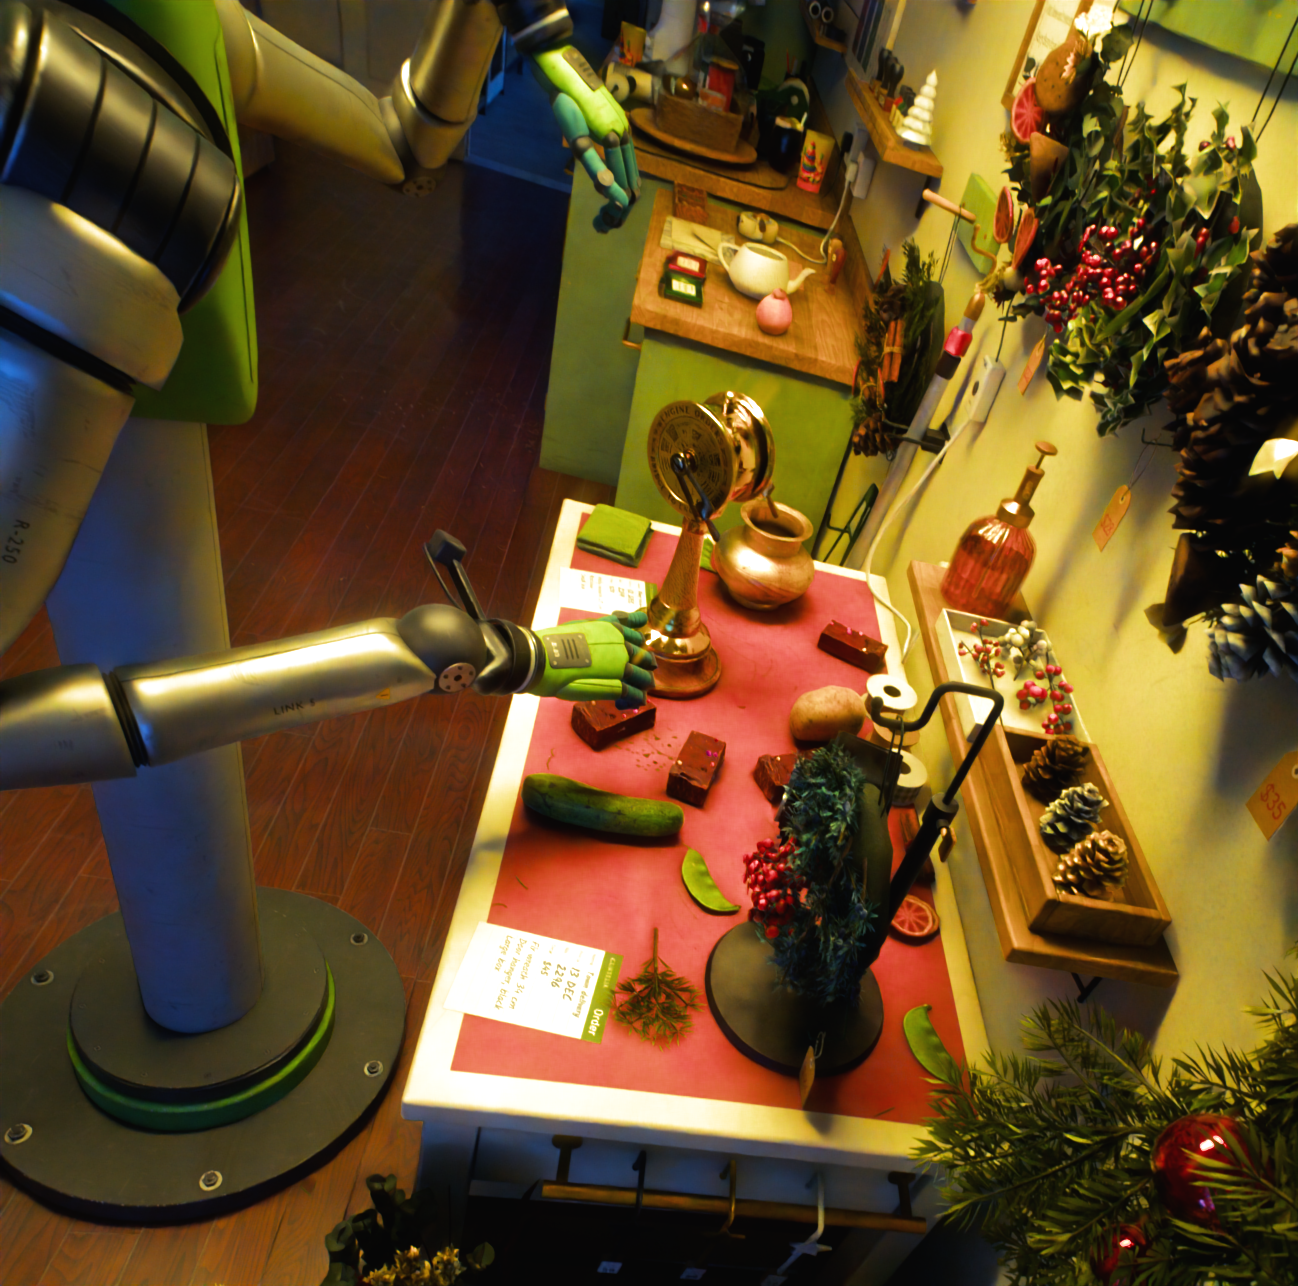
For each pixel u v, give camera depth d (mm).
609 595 1340
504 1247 831
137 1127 1354
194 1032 1370
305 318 3372
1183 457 638
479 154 5367
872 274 2214
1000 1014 993
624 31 3096
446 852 1892
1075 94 1007
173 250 578
